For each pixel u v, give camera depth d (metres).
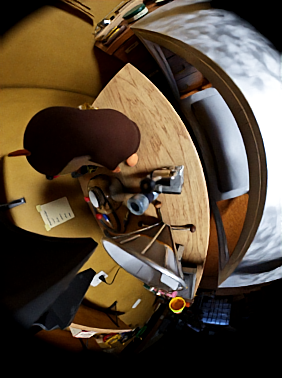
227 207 0.499
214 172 0.475
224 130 0.300
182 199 0.113
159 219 0.146
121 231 0.248
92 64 0.258
